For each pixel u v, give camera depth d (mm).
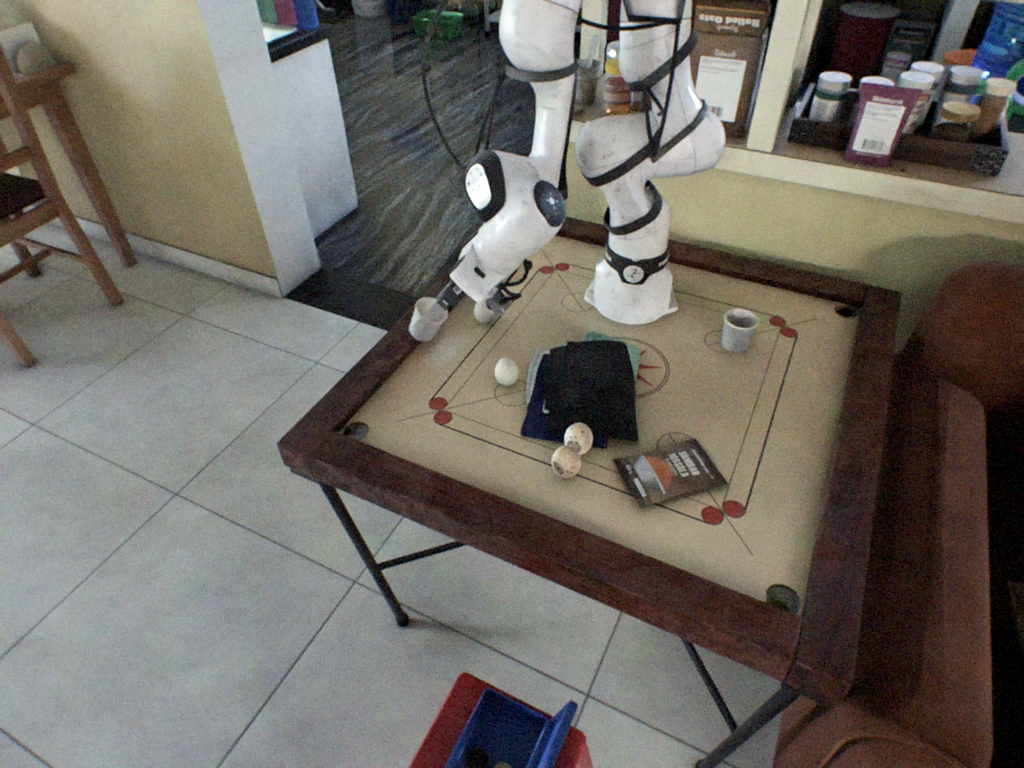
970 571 966
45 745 1374
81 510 1813
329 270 2658
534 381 1209
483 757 918
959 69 1349
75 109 2414
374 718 1399
